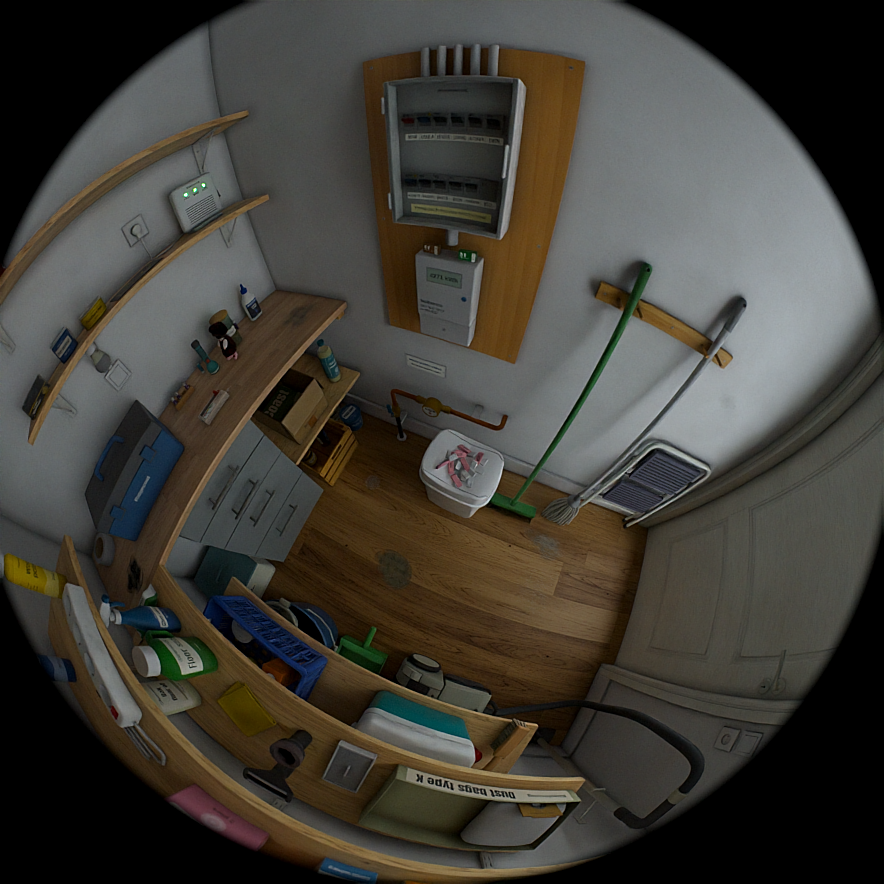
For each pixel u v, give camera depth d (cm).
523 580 124.1
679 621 69.8
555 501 132.0
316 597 118.2
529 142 34.5
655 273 45.2
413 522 140.8
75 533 34.8
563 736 72.6
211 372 80.9
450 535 137.3
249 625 58.1
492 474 108.0
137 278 39.0
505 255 60.4
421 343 103.9
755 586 39.9
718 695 24.5
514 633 109.8
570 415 83.1
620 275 50.9
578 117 26.0
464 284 65.6
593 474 123.7
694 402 64.1
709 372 53.8
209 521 68.6
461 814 17.3
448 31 15.1
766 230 17.8
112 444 43.9
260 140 45.5
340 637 108.0
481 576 126.1
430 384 123.5
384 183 53.8
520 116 28.3
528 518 135.0
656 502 105.6
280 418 119.0
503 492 149.0
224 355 82.0
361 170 52.8
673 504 107.2
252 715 29.1
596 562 125.9
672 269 41.7
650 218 36.1
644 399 75.4
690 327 48.5
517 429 122.5
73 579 13.6
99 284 32.8
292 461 112.3
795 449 39.4
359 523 139.9
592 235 46.9
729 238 26.6
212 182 46.0
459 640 109.1
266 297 106.1
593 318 64.3
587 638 104.2
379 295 91.4
